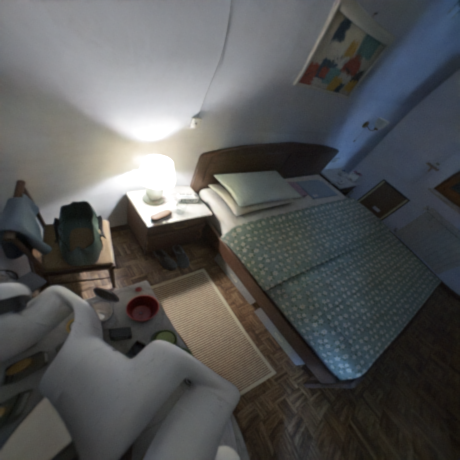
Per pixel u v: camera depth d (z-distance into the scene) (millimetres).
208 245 2273
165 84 1137
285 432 1430
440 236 2801
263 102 1575
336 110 2029
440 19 1776
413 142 2793
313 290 1586
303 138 2198
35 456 582
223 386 360
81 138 1174
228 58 1157
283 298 1547
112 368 314
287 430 1439
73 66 923
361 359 1329
